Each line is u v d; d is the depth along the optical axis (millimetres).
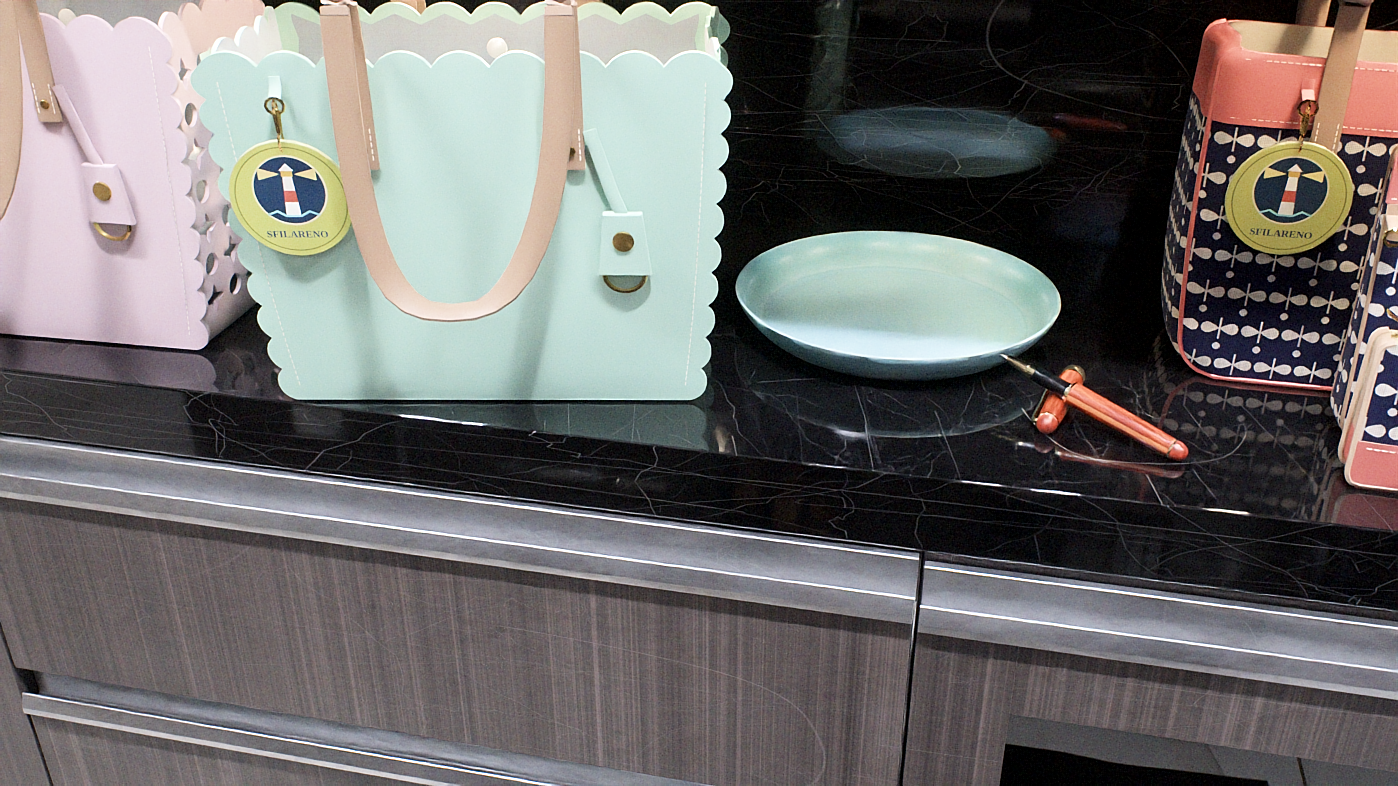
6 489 950
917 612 894
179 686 1014
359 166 754
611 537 870
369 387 872
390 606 923
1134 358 936
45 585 995
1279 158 820
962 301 1010
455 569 893
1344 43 792
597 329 845
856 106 1114
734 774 923
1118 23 1035
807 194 1160
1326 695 782
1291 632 786
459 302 834
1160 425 849
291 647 965
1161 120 1062
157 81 850
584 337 848
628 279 826
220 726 1045
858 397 884
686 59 753
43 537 971
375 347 853
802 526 830
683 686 895
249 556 932
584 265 820
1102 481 788
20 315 958
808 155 1143
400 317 841
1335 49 795
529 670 921
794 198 1165
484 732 961
